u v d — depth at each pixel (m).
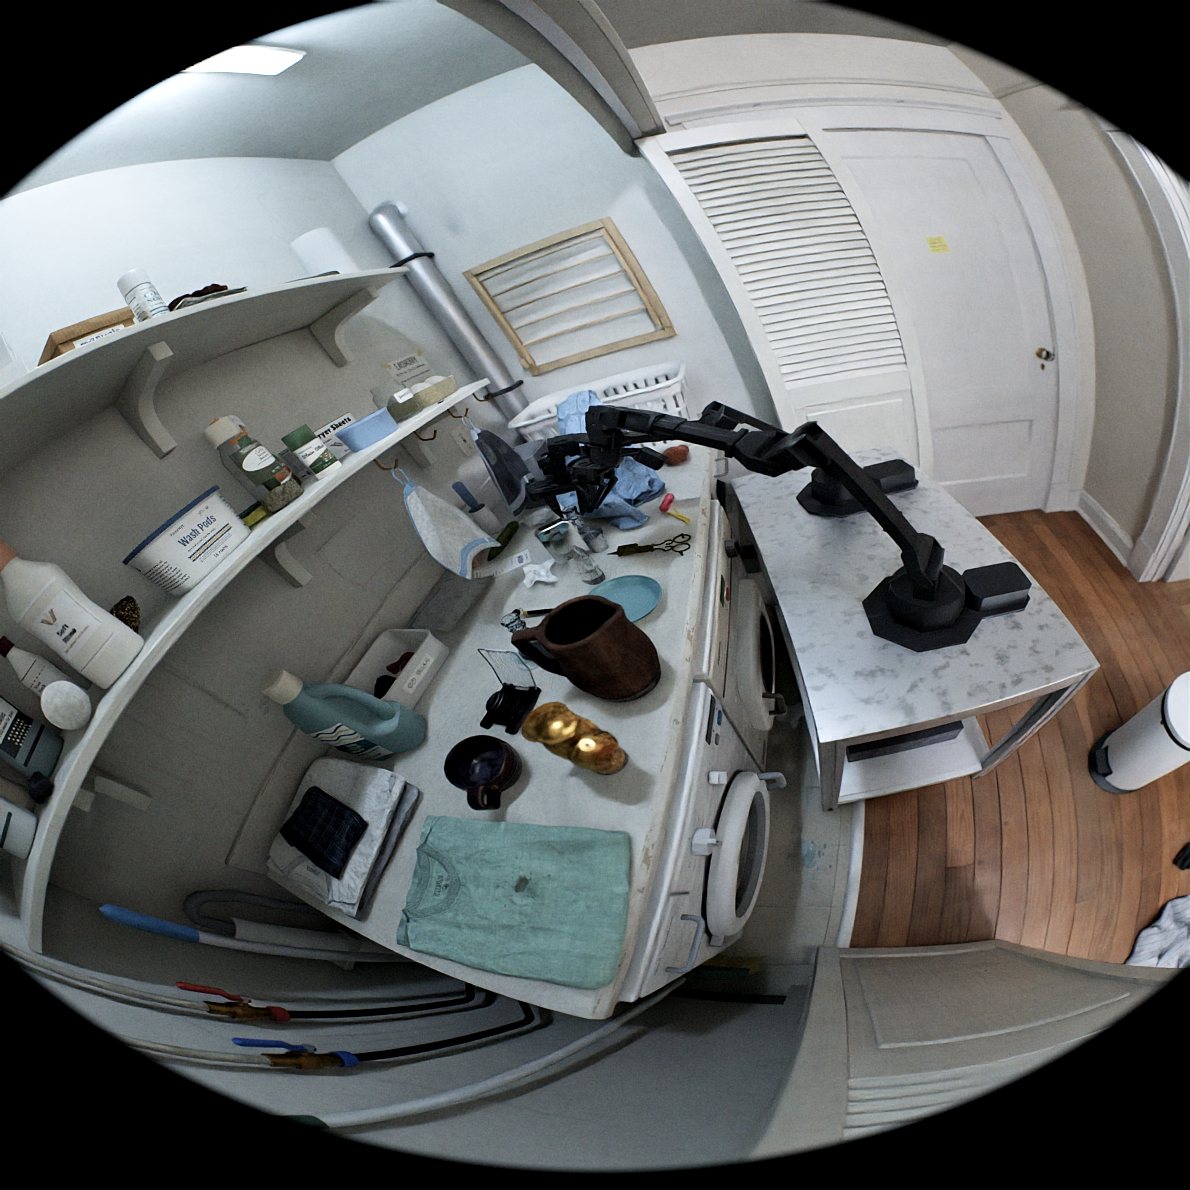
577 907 0.380
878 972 0.394
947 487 1.619
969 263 0.836
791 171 0.622
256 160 0.454
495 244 1.076
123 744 0.415
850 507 0.950
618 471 1.112
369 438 0.733
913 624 0.634
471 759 0.616
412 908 0.423
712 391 1.448
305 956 0.295
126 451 0.491
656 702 0.622
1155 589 0.954
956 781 0.936
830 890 0.828
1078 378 0.981
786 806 1.110
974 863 0.701
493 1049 0.246
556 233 1.027
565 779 0.562
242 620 0.690
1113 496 1.133
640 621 0.772
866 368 1.096
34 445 0.302
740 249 0.863
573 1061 0.234
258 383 0.739
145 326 0.303
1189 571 0.833
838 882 0.840
